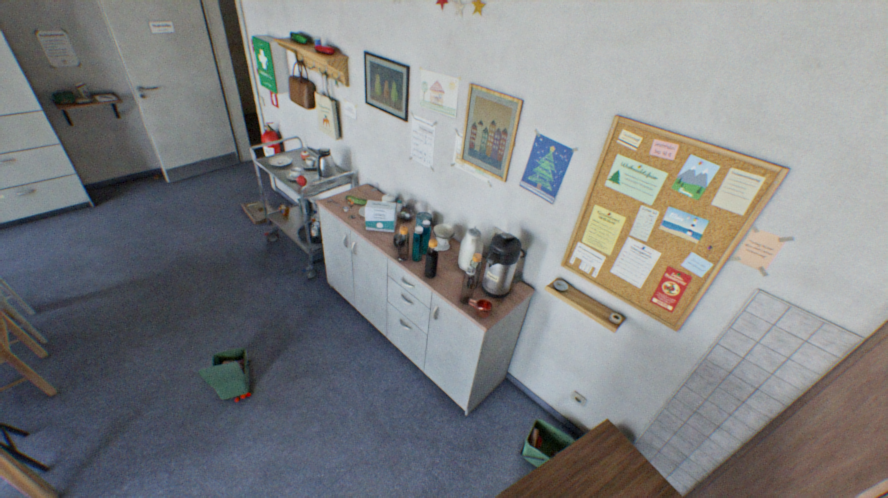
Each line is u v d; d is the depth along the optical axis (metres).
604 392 2.202
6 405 2.343
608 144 1.635
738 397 1.669
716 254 1.511
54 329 2.797
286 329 2.970
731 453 1.793
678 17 1.322
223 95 4.568
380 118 2.677
